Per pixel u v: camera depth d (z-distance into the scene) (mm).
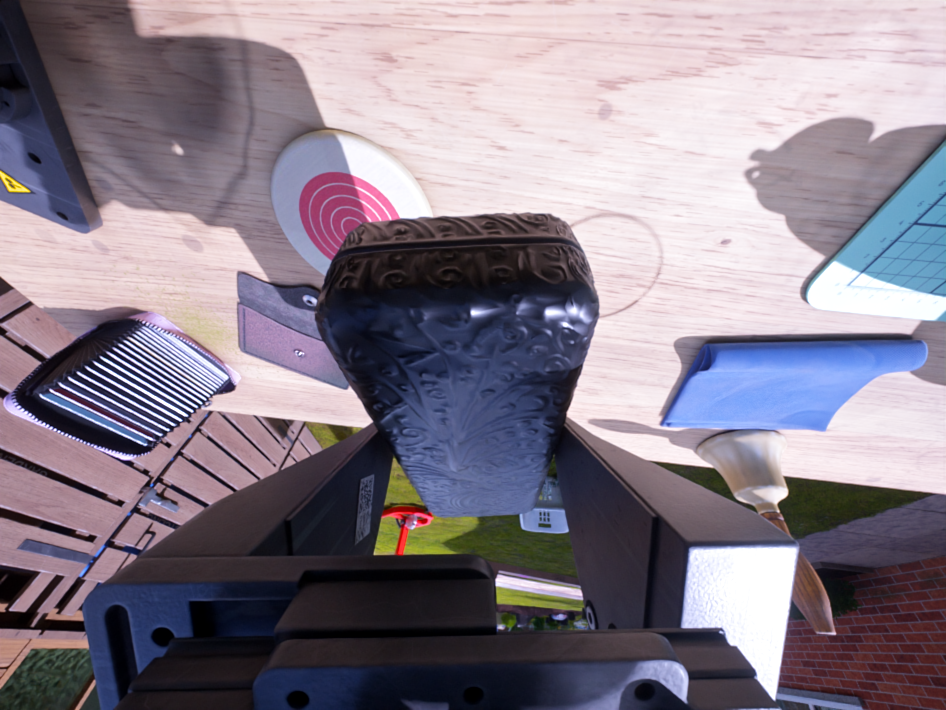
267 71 156
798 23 128
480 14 135
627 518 73
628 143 163
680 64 140
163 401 311
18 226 238
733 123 153
